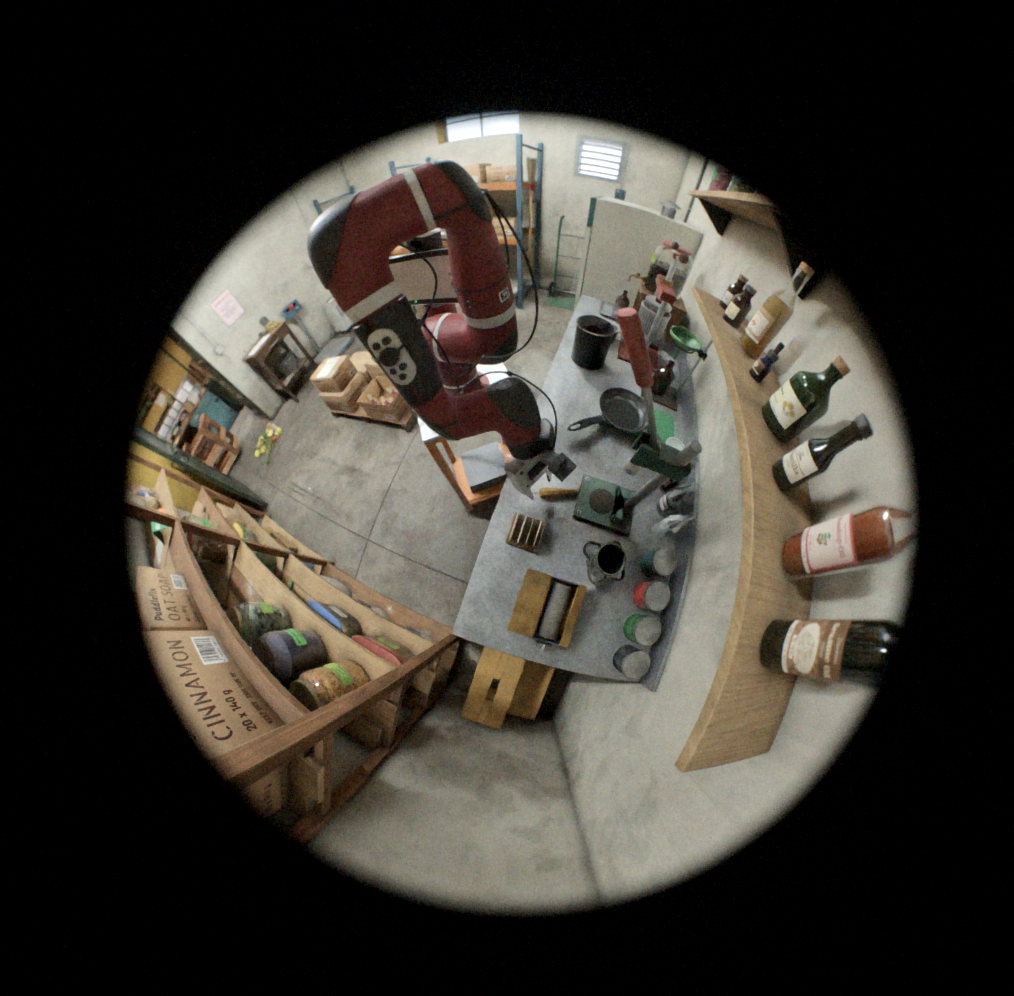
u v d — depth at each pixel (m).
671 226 0.563
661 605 0.597
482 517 1.630
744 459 0.257
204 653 0.162
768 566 0.206
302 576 1.029
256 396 1.566
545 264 2.071
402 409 1.692
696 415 0.769
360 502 1.659
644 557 0.695
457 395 0.798
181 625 0.157
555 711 1.262
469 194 0.125
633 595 0.680
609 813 0.322
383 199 0.094
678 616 0.581
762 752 0.127
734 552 0.443
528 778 0.621
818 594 0.179
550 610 0.628
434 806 0.361
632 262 0.907
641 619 0.588
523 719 1.155
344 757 0.396
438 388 0.387
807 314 0.167
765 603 0.194
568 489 0.753
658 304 0.667
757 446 0.252
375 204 0.095
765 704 0.153
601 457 0.805
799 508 0.227
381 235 0.137
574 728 0.887
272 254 0.714
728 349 0.318
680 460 0.416
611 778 0.436
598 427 0.837
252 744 0.096
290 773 0.164
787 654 0.131
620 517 0.699
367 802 0.273
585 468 0.794
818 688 0.111
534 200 1.150
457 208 0.138
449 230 0.178
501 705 0.952
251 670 0.228
